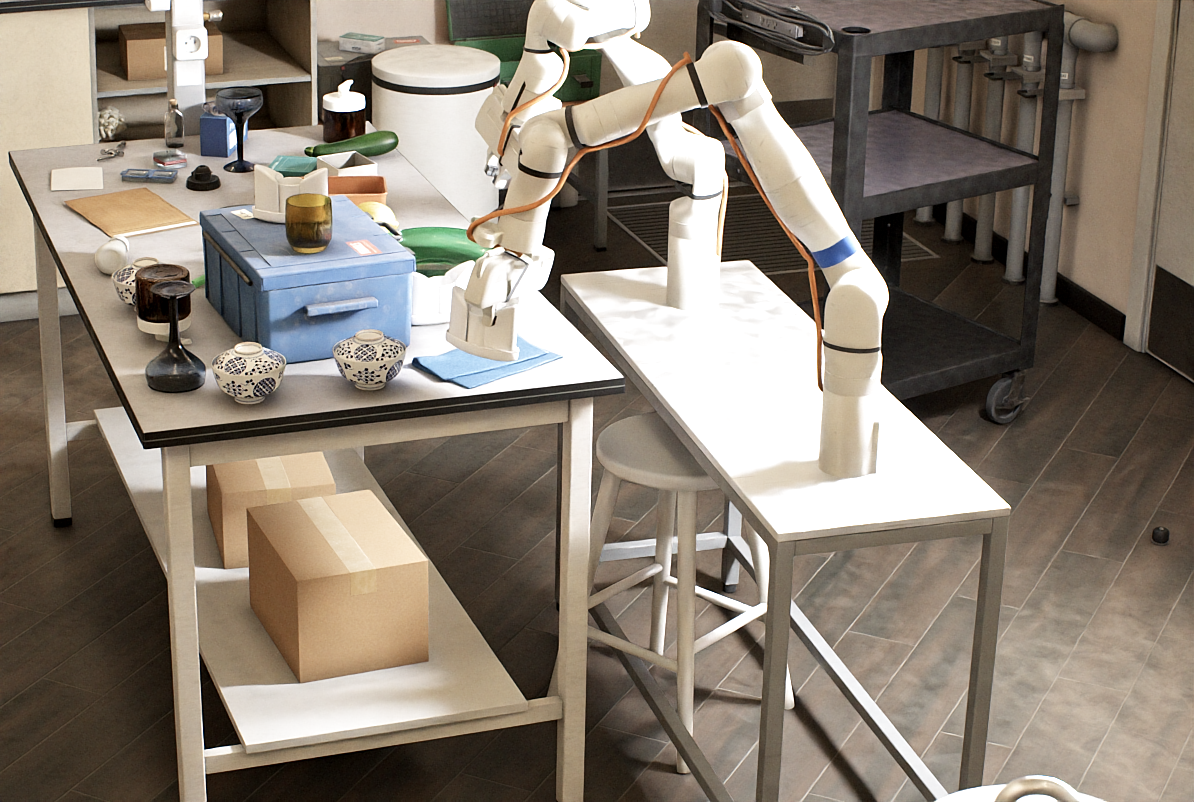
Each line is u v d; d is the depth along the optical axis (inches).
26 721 182.08
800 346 178.27
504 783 176.15
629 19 166.30
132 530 213.50
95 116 254.35
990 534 153.65
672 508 186.61
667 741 182.32
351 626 168.55
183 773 159.95
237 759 161.35
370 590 168.13
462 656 172.92
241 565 184.78
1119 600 205.57
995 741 183.25
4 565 206.33
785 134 152.07
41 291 205.42
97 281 173.80
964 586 207.49
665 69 174.18
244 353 152.18
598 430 236.98
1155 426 241.33
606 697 188.33
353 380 154.91
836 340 153.62
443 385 157.11
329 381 157.26
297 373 158.40
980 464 231.60
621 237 291.41
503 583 206.01
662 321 182.36
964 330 243.14
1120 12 256.70
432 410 155.09
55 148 204.20
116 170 198.69
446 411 155.47
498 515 218.48
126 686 187.64
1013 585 207.85
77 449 229.48
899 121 244.36
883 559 212.04
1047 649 197.15
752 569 198.13
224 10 277.51
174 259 178.56
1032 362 239.37
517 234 151.40
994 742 183.10
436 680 169.57
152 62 258.10
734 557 204.18
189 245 181.55
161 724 182.43
